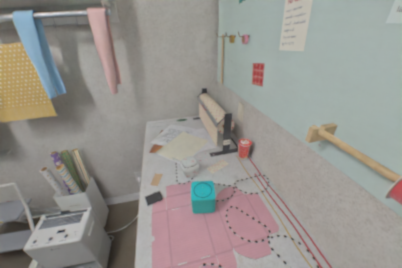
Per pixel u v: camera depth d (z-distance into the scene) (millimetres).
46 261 943
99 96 1190
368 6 311
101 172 1499
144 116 1351
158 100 1318
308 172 563
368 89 338
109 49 883
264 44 675
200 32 1157
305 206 593
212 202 614
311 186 556
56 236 928
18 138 1171
